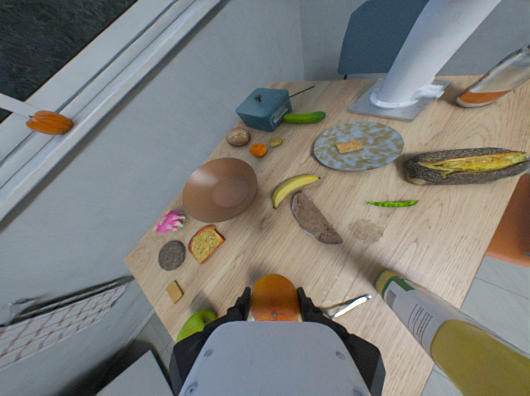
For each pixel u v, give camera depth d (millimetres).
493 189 247
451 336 123
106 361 976
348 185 331
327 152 373
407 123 340
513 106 283
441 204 262
